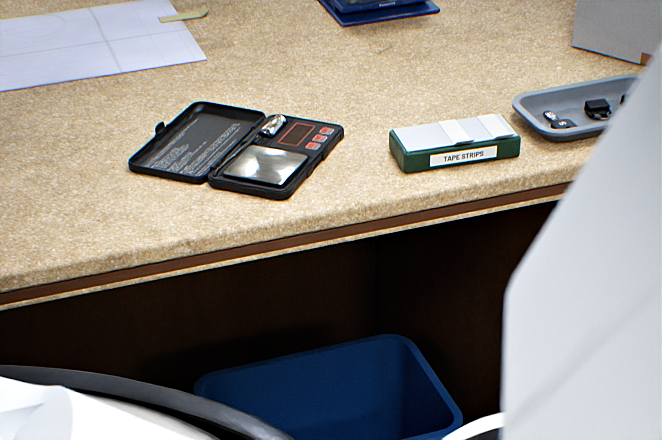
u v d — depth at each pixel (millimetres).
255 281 1978
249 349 2054
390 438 1876
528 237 1451
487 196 1268
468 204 1267
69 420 347
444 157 1264
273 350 2072
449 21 1562
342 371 1781
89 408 354
